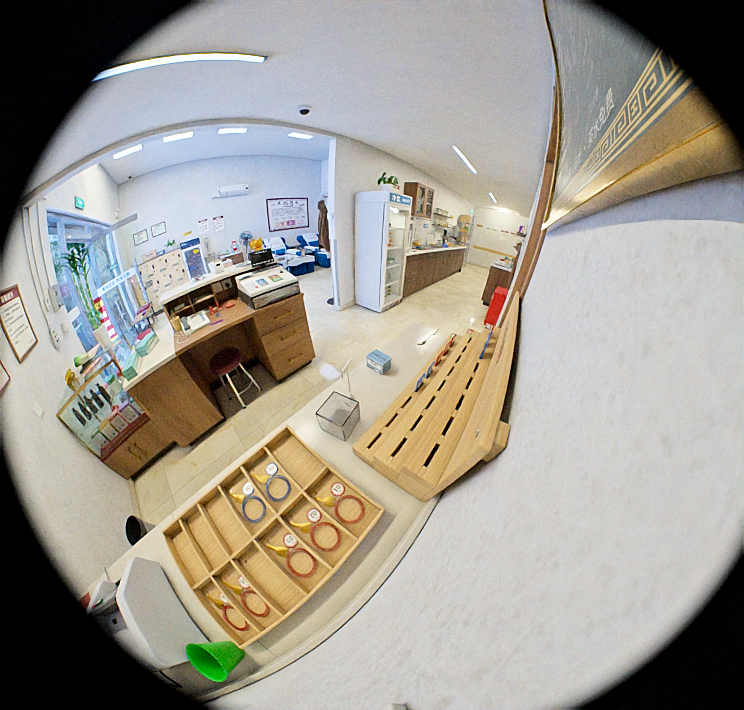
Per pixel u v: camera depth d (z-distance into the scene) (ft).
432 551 0.461
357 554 0.780
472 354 1.721
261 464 1.124
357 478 1.192
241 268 3.955
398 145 5.766
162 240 7.051
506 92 1.353
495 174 7.230
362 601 0.458
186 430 2.885
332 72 1.242
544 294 0.844
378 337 7.848
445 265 14.588
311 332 7.790
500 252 21.652
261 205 12.963
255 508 0.862
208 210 9.255
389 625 0.191
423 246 12.038
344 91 2.022
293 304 4.609
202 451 3.180
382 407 1.719
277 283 4.035
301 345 5.404
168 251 7.928
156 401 2.146
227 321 3.329
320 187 16.732
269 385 5.289
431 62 0.992
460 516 0.493
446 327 9.003
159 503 1.610
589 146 0.208
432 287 13.811
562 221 0.601
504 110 2.041
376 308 9.477
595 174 0.222
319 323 8.424
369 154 6.163
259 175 11.051
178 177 5.383
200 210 8.666
